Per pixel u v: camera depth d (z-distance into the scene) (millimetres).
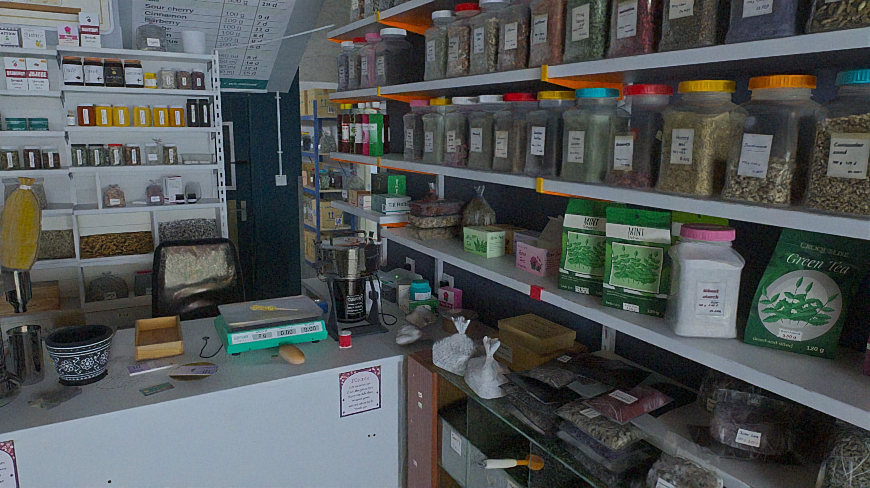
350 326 2349
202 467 1797
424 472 1947
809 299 1130
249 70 4543
